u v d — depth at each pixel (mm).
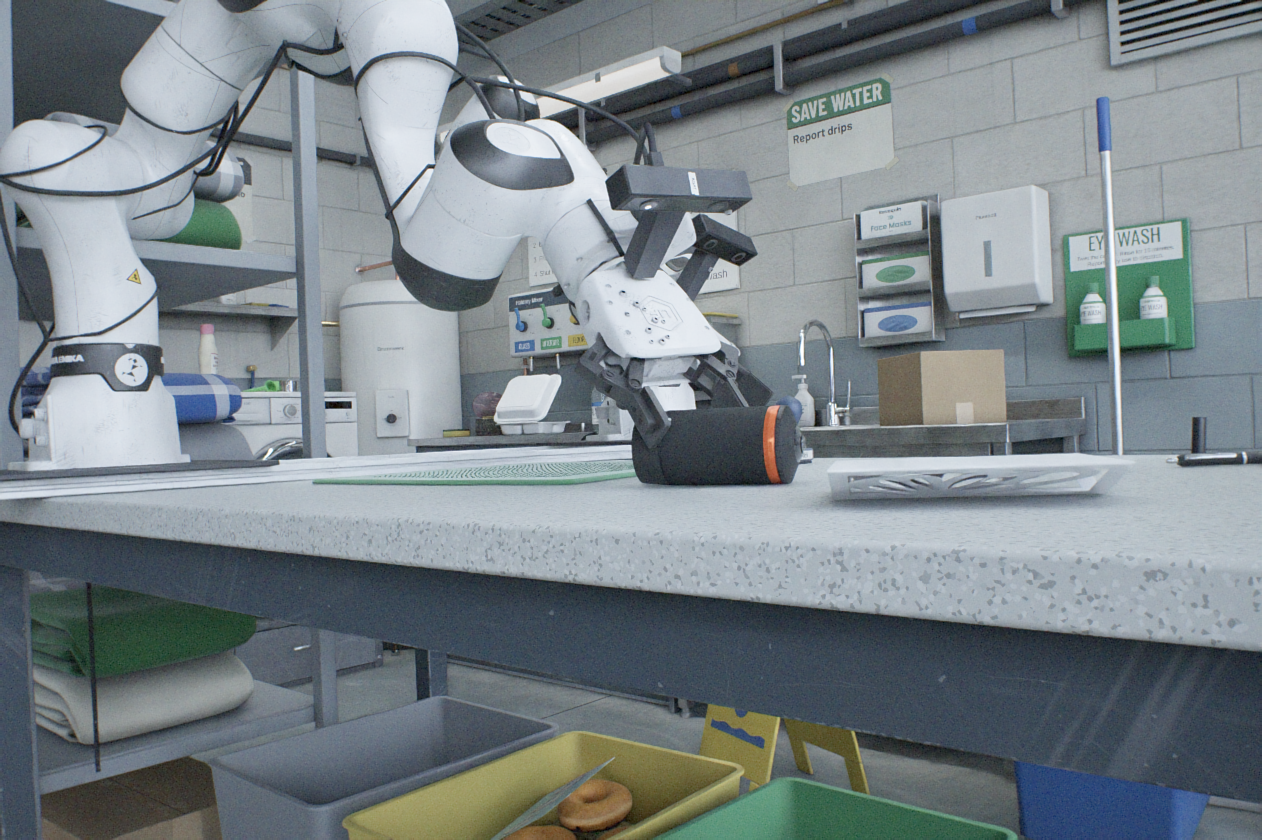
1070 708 383
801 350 3247
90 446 1105
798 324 3541
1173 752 359
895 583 398
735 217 3696
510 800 1326
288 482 1161
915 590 392
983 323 3102
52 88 1806
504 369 4564
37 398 1543
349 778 1517
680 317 851
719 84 3737
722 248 1175
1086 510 492
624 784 1375
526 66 4420
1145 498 542
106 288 1120
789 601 431
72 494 1033
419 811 1212
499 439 3666
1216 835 2109
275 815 1239
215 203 1677
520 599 587
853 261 3392
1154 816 1825
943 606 385
